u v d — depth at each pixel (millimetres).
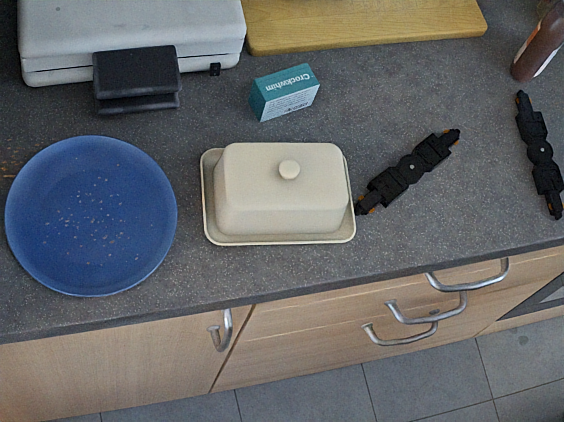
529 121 1056
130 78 898
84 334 1013
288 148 913
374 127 1026
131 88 893
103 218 905
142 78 901
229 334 1009
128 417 1703
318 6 1070
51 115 954
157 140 964
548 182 1020
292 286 918
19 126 940
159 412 1720
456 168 1023
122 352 1140
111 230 901
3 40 986
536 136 1052
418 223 980
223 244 909
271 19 1047
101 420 1689
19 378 1157
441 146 1011
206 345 1213
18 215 883
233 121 993
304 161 910
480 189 1016
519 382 1892
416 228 976
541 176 1022
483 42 1122
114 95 891
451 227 986
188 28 920
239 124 993
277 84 966
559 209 1008
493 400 1862
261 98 963
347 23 1067
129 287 865
